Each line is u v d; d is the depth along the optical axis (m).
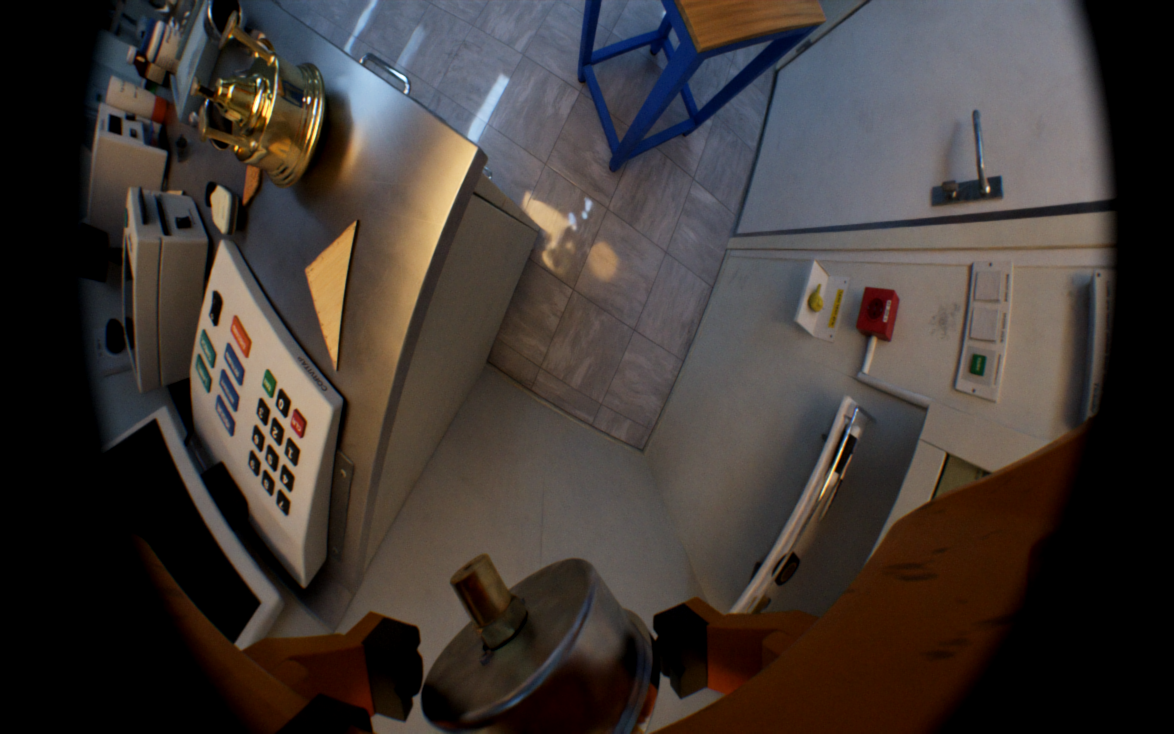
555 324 1.111
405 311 0.191
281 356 0.147
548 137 1.125
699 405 0.949
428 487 0.427
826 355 0.533
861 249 0.521
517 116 1.110
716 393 0.892
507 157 1.102
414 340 0.209
